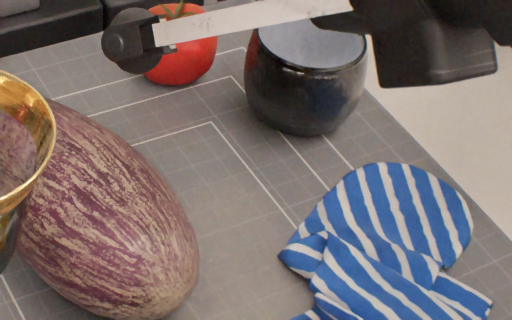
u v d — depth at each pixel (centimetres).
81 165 59.3
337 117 71.1
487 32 48.0
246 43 82.6
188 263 57.6
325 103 69.7
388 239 66.2
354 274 62.6
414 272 63.1
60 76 78.8
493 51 48.1
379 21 49.5
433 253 65.8
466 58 47.5
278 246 66.4
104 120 75.1
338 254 63.3
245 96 77.7
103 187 58.3
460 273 64.9
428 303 60.4
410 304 60.3
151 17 59.8
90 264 56.7
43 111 44.6
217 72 79.7
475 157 76.3
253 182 70.8
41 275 59.6
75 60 80.3
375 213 68.5
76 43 81.9
